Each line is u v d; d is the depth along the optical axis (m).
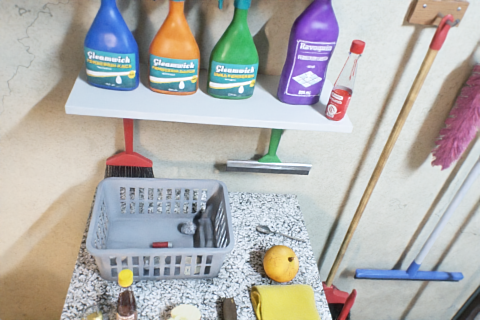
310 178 1.282
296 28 0.845
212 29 0.962
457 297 1.773
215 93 0.911
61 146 1.133
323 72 0.904
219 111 0.883
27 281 1.482
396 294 1.727
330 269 1.587
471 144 1.246
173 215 1.146
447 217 1.343
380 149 1.230
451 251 1.570
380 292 1.710
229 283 1.020
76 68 0.996
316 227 1.429
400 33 1.007
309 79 0.904
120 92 0.886
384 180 1.312
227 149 1.184
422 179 1.322
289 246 1.135
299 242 1.151
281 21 0.963
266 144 1.184
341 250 1.403
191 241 1.099
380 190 1.339
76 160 1.167
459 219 1.458
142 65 0.990
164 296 0.970
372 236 1.481
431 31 1.011
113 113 0.839
